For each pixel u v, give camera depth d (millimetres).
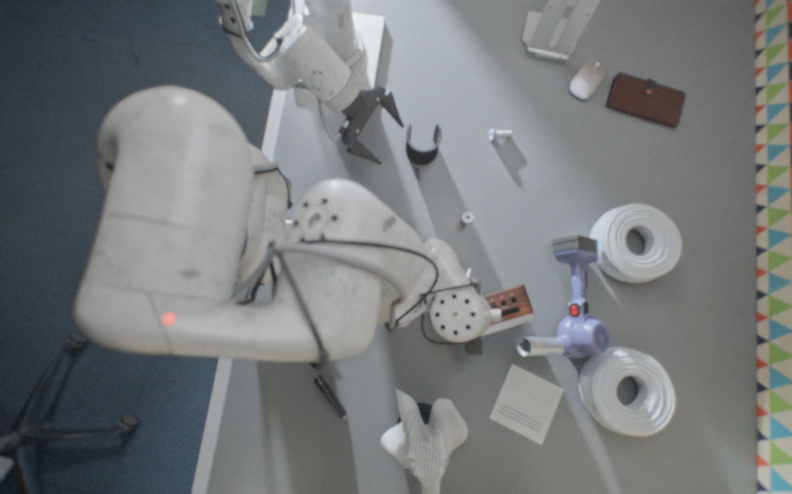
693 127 870
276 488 754
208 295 228
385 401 779
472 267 821
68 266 1577
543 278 817
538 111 876
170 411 1489
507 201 843
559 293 812
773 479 726
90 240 1594
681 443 766
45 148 1657
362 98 674
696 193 846
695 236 831
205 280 225
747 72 891
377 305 284
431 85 886
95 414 1488
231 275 248
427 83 887
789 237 759
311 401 779
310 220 265
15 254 1585
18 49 1730
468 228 834
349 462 761
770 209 807
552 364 790
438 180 851
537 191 847
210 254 227
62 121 1676
